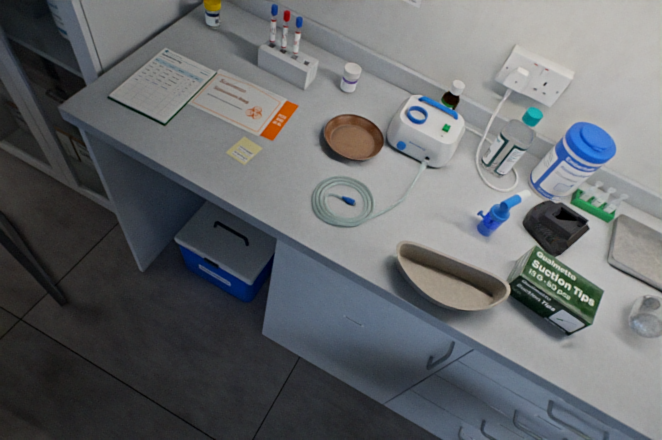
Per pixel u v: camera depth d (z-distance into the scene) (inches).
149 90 41.05
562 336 36.12
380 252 37.01
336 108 44.85
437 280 36.54
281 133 41.74
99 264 68.04
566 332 36.08
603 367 35.36
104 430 56.98
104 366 60.82
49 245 68.11
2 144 70.02
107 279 67.08
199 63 44.55
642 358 36.47
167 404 59.86
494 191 43.03
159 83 41.73
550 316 35.94
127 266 68.71
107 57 42.59
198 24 47.60
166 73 42.56
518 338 35.28
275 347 66.56
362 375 56.13
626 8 34.28
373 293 38.74
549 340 35.71
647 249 42.84
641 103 38.75
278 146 40.86
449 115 42.56
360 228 37.88
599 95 39.87
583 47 37.61
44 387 58.23
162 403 59.81
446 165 43.62
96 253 68.85
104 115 38.99
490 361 37.94
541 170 42.45
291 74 44.46
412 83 47.16
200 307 67.55
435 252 35.94
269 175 38.96
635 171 43.57
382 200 39.87
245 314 68.31
